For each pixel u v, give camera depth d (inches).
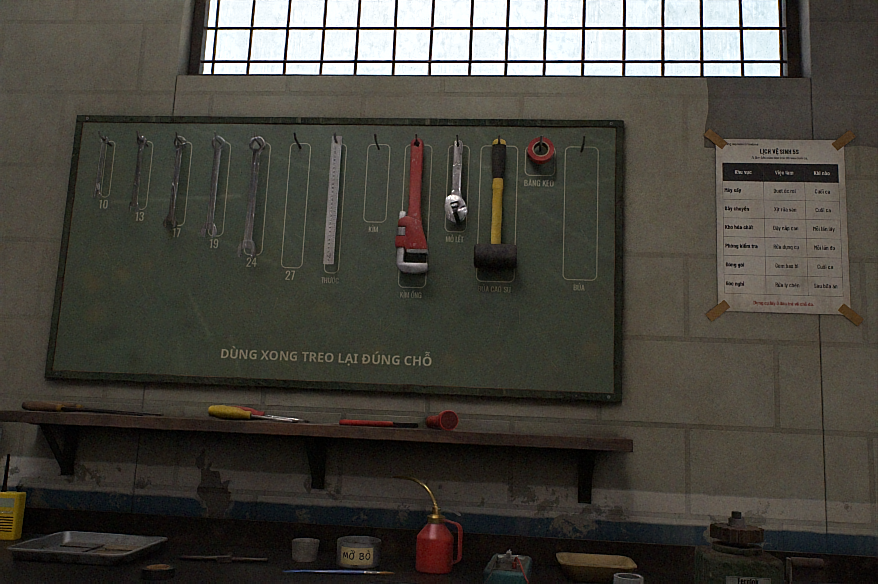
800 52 73.17
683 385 66.92
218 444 69.59
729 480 65.33
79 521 68.67
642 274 68.79
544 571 62.24
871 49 70.32
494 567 55.96
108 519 68.47
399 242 68.39
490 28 76.52
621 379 66.80
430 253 70.19
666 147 70.48
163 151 74.08
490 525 66.41
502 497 66.70
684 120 70.74
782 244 68.05
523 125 71.29
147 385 71.04
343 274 70.57
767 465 65.26
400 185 71.48
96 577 53.59
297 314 70.33
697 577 49.71
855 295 66.91
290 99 74.44
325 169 72.37
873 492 64.20
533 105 72.22
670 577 62.05
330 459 68.51
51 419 64.39
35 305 73.26
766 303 67.34
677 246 68.92
